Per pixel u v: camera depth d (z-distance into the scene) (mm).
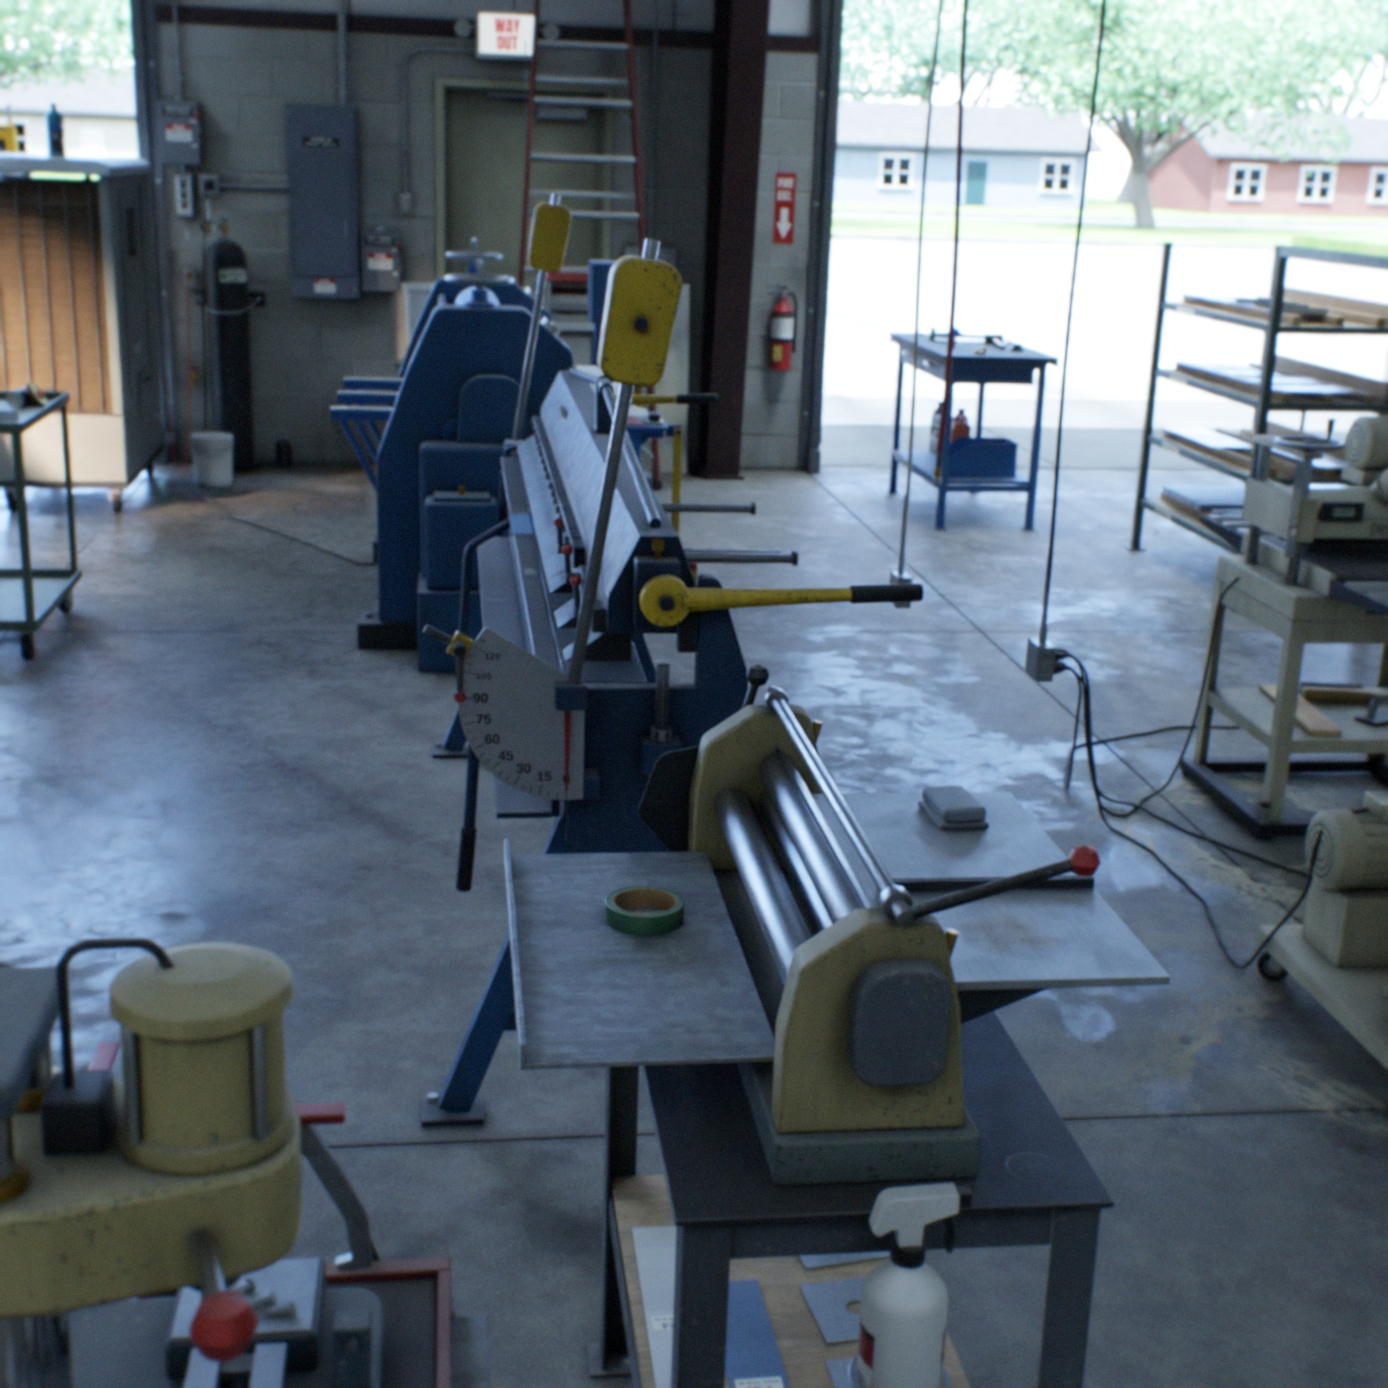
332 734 5873
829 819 2436
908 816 2458
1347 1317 3074
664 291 2916
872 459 11639
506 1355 2895
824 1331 2455
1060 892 2220
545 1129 3558
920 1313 1800
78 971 4160
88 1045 3827
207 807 5198
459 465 6570
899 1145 1901
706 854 2523
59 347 8856
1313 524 5121
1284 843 5219
